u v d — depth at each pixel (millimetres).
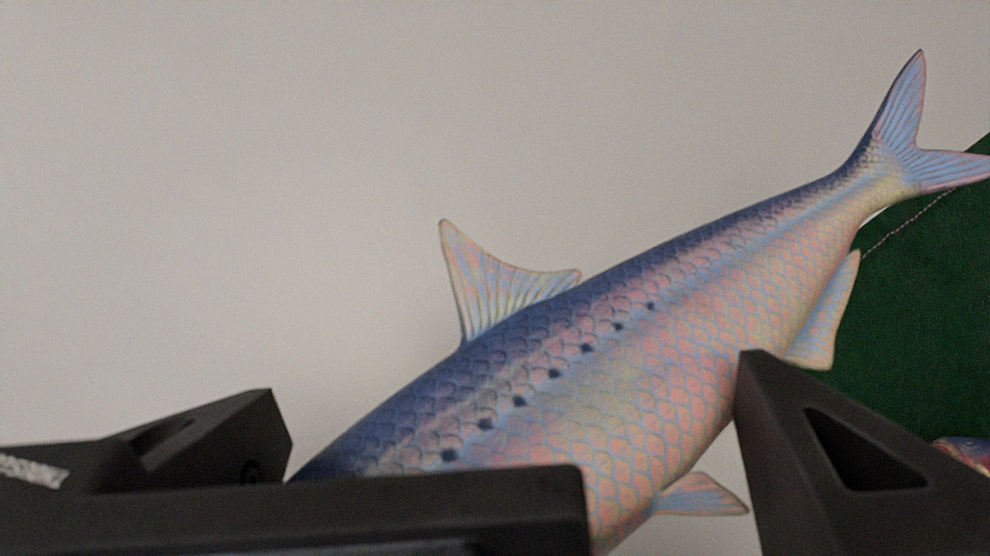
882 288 273
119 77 238
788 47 281
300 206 243
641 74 269
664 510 129
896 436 104
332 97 249
